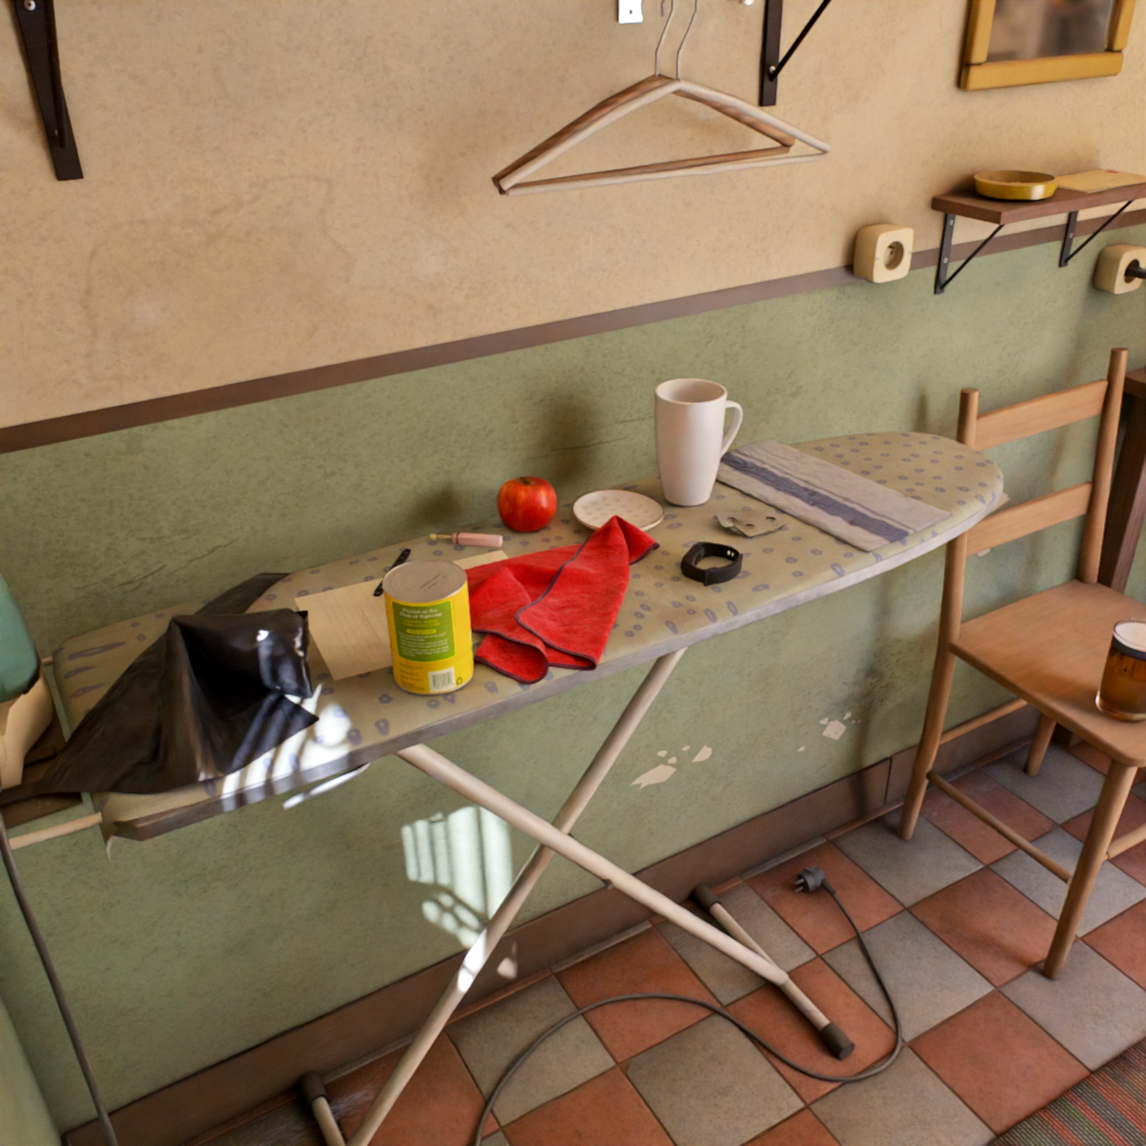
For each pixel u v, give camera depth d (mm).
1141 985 1771
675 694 1707
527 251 1251
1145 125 1696
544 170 1219
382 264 1171
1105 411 1841
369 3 1053
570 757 1648
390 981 1658
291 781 938
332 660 1061
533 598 1150
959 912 1911
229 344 1124
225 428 1159
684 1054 1678
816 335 1533
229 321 1115
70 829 885
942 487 1368
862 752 2046
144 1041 1463
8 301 1005
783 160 1245
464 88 1134
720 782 1863
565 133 1140
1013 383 1803
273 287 1122
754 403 1529
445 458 1313
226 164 1050
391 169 1132
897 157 1470
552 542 1263
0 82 931
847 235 1485
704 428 1269
